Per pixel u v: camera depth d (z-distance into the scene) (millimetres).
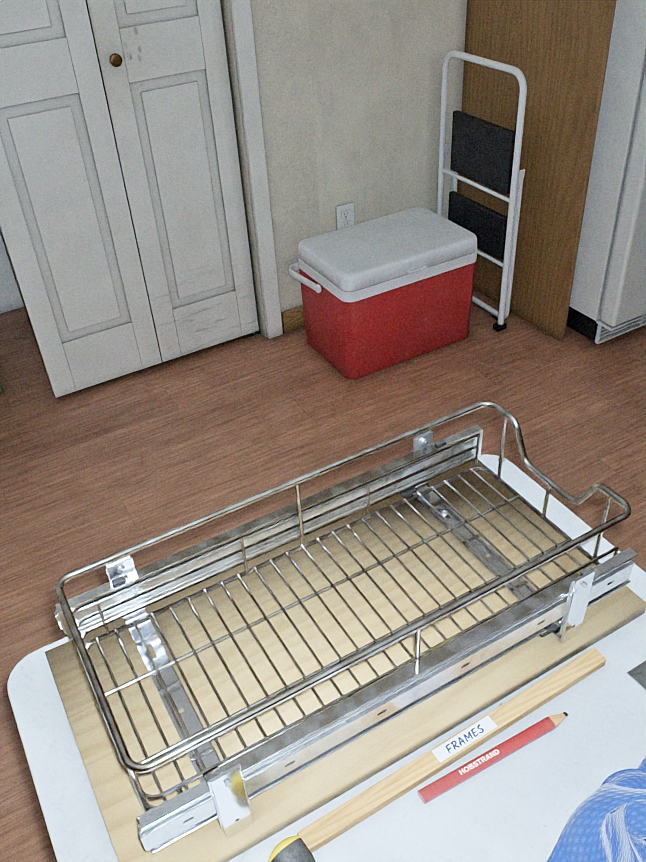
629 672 812
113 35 2072
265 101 2347
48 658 844
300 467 2241
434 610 840
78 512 2140
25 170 2142
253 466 2256
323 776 724
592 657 817
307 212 2627
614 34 2132
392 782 722
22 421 2489
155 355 2662
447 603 847
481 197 2794
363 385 2548
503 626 751
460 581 900
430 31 2500
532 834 690
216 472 2243
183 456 2308
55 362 2488
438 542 951
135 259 2442
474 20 2509
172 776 731
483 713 786
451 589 892
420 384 2536
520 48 2380
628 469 2162
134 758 748
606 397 2430
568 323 2707
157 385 2610
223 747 752
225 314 2718
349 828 700
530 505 959
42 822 1465
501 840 687
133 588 831
